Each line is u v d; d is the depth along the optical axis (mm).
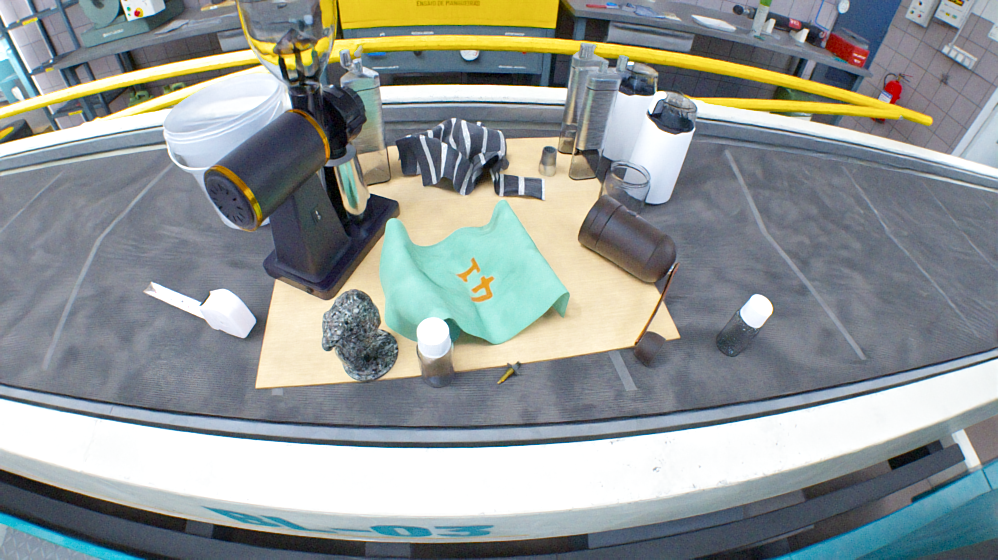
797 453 335
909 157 871
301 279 502
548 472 334
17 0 1684
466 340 477
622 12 1817
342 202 535
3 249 548
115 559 469
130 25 1703
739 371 458
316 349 459
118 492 367
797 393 458
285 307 496
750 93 2748
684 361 469
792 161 824
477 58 1995
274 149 377
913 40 2295
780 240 628
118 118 785
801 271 580
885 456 493
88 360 421
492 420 418
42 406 344
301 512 316
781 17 1983
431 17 1813
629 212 526
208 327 473
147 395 401
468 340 477
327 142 433
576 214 634
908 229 689
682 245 605
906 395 369
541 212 633
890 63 2589
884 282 572
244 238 583
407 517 316
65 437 304
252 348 458
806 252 612
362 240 551
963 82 1924
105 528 640
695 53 2536
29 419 308
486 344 475
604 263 567
